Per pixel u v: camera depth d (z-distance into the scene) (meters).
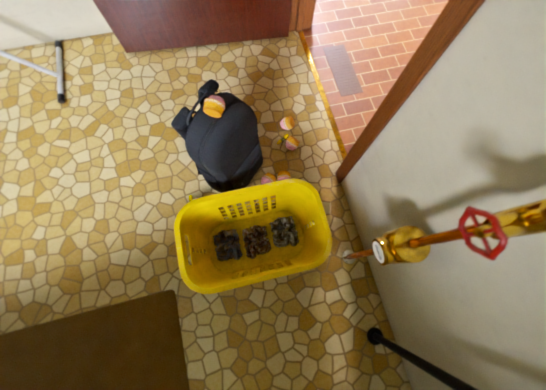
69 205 1.181
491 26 0.421
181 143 1.287
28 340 1.022
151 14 1.236
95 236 1.148
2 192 1.186
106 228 1.159
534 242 0.435
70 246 1.132
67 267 1.108
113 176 1.227
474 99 0.480
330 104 1.383
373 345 1.070
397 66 1.469
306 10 1.408
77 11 1.319
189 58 1.430
